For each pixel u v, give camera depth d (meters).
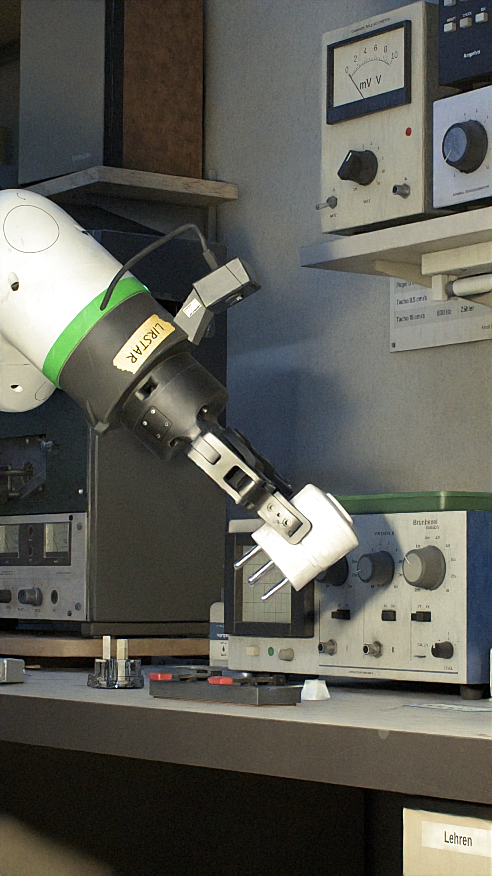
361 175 2.012
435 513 1.722
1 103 3.293
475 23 1.900
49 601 2.280
